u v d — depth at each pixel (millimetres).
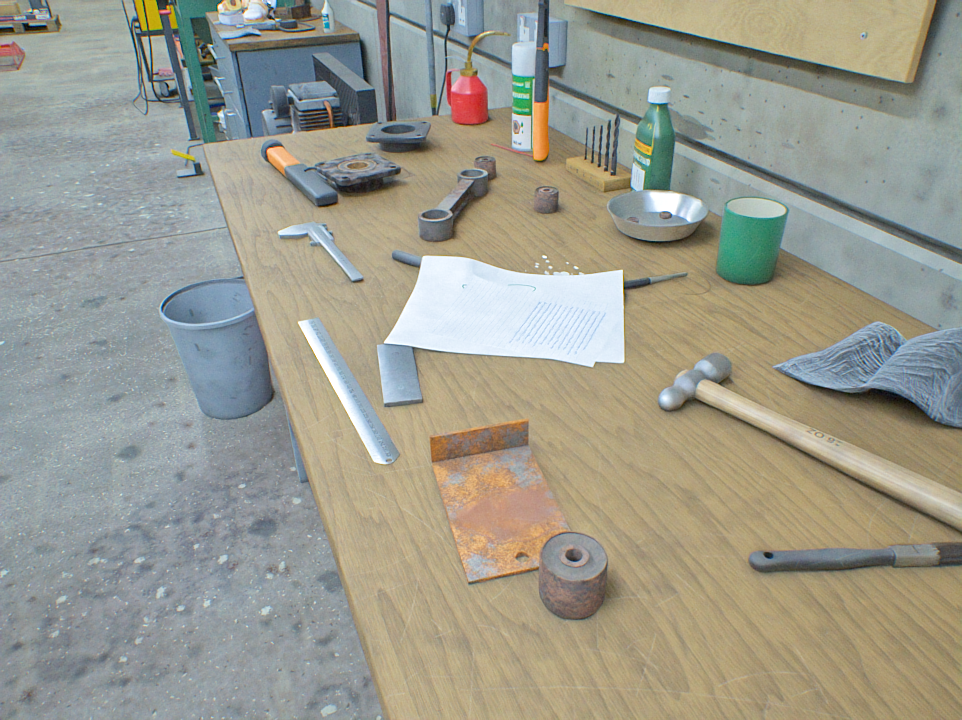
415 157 1510
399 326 920
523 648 529
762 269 981
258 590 1745
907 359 753
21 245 3518
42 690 1544
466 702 495
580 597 535
